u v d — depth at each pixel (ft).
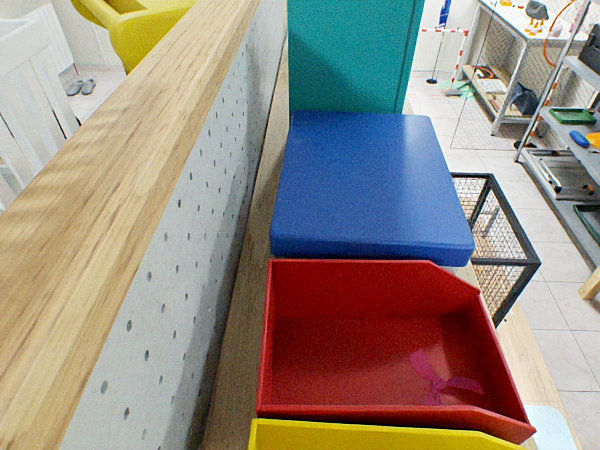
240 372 0.942
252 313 1.066
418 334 1.007
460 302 0.993
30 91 0.546
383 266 0.892
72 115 0.647
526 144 9.920
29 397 0.300
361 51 1.336
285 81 2.205
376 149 1.210
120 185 0.476
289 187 1.065
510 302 2.358
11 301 0.348
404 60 1.351
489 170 9.235
